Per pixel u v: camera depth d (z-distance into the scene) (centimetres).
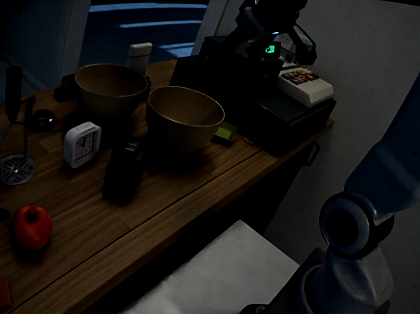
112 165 62.3
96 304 75.8
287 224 169.7
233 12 136.6
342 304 43.3
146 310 63.2
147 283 88.6
